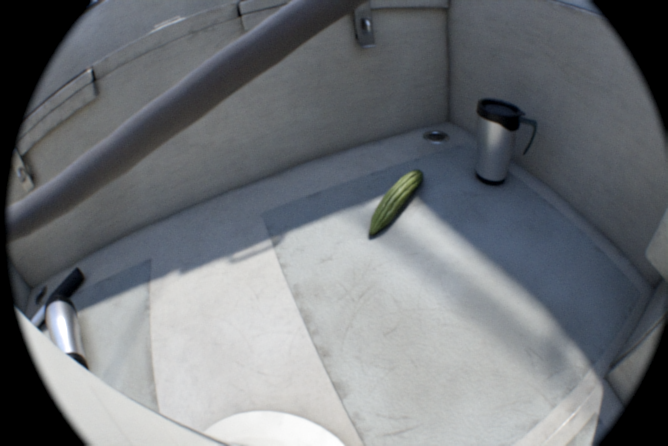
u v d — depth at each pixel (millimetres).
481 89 646
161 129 147
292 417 307
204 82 144
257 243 550
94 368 359
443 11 599
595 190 439
